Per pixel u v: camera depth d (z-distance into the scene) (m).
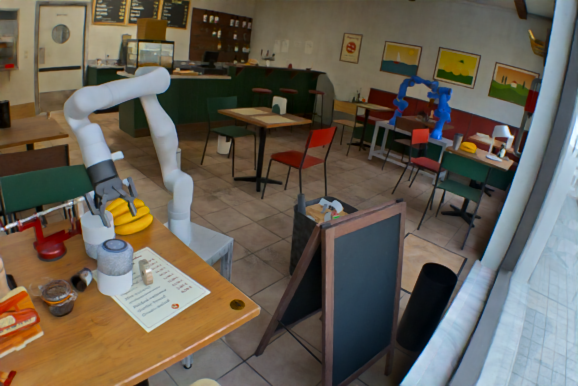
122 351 0.639
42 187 1.301
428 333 1.629
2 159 1.387
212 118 5.477
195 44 7.194
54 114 5.315
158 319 0.748
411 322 1.642
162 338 0.699
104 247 0.764
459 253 2.771
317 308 1.636
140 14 5.929
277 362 1.531
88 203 0.760
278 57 7.856
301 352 1.609
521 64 4.496
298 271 1.171
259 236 2.604
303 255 1.135
